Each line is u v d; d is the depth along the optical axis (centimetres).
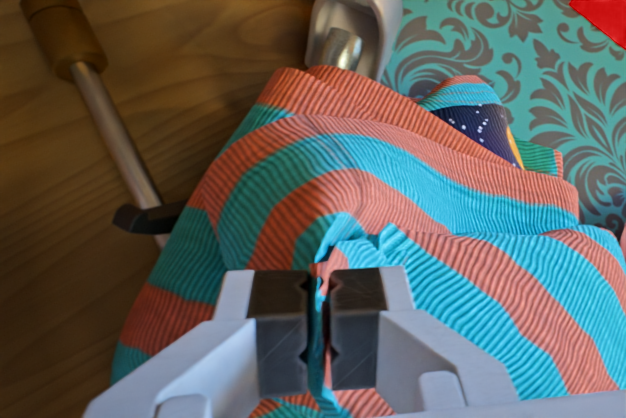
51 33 19.3
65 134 20.7
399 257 12.3
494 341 12.5
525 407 6.4
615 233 25.3
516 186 20.7
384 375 9.4
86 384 19.1
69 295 19.6
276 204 12.2
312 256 10.0
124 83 21.7
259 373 9.0
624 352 16.3
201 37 22.8
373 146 15.4
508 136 22.2
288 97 17.6
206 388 7.6
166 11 22.7
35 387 18.7
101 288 19.9
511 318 13.1
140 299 15.0
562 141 25.7
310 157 13.5
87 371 19.2
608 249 18.5
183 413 6.5
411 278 12.3
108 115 19.6
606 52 27.5
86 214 20.3
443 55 25.2
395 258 12.3
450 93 21.2
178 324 14.0
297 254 10.7
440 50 25.2
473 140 20.8
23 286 19.3
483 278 13.2
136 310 14.9
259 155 14.2
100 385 19.2
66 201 20.2
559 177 24.2
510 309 13.2
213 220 14.0
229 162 14.4
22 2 19.6
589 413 6.4
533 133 25.4
